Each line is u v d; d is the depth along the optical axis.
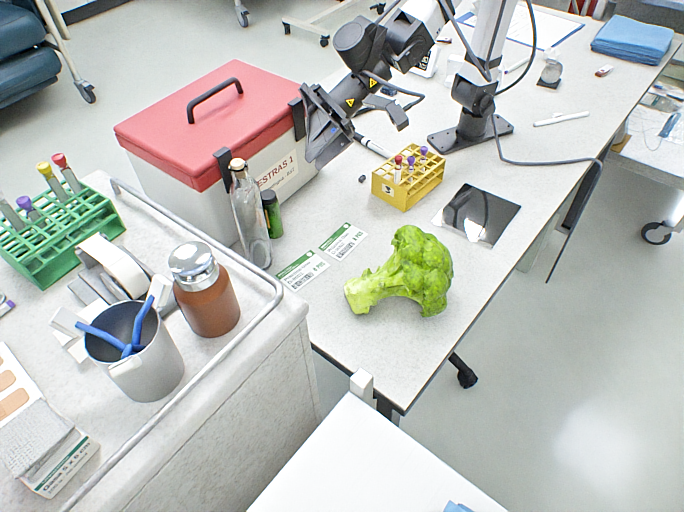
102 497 0.430
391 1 3.423
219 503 0.621
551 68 1.184
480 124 1.034
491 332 1.608
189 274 0.458
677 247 1.826
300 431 0.754
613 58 1.301
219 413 0.509
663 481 1.288
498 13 0.857
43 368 0.518
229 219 0.848
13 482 0.441
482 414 1.425
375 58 0.755
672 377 1.482
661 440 1.358
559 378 1.492
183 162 0.748
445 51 1.358
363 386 0.550
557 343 1.573
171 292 0.560
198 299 0.481
